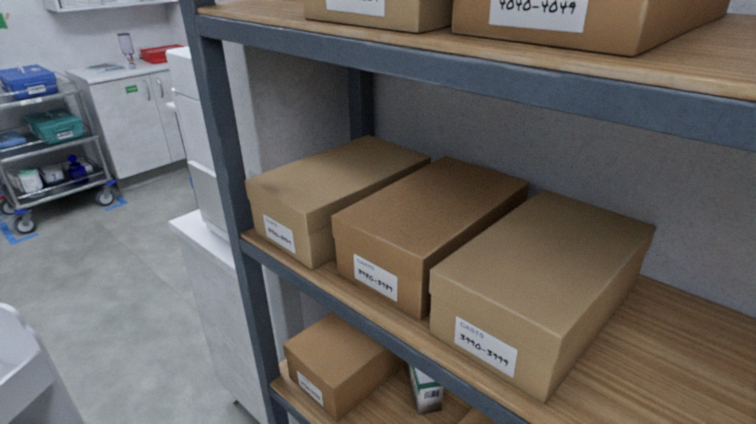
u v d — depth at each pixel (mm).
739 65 290
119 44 3644
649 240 583
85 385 2062
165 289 2629
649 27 311
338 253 646
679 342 548
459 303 503
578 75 306
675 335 557
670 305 603
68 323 2402
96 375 2109
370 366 880
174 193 3641
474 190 677
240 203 747
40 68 3069
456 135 810
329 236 676
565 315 450
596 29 319
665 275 656
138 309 2487
